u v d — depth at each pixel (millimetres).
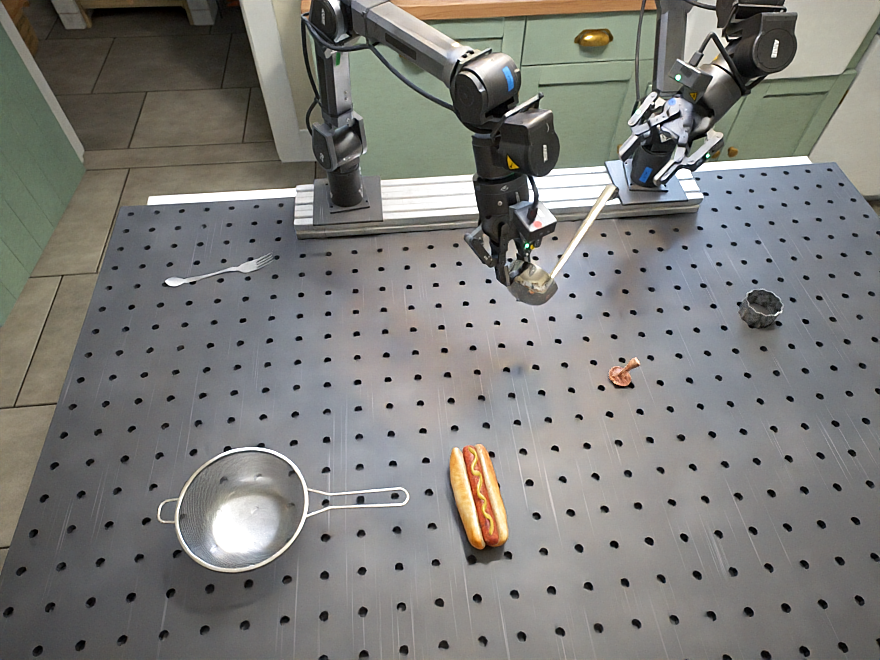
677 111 892
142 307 1104
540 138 730
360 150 1124
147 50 3184
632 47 1775
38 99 2279
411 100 1842
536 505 886
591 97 1901
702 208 1282
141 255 1183
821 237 1232
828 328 1091
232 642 774
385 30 799
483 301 1121
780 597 814
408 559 838
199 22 3334
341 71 976
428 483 905
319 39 875
